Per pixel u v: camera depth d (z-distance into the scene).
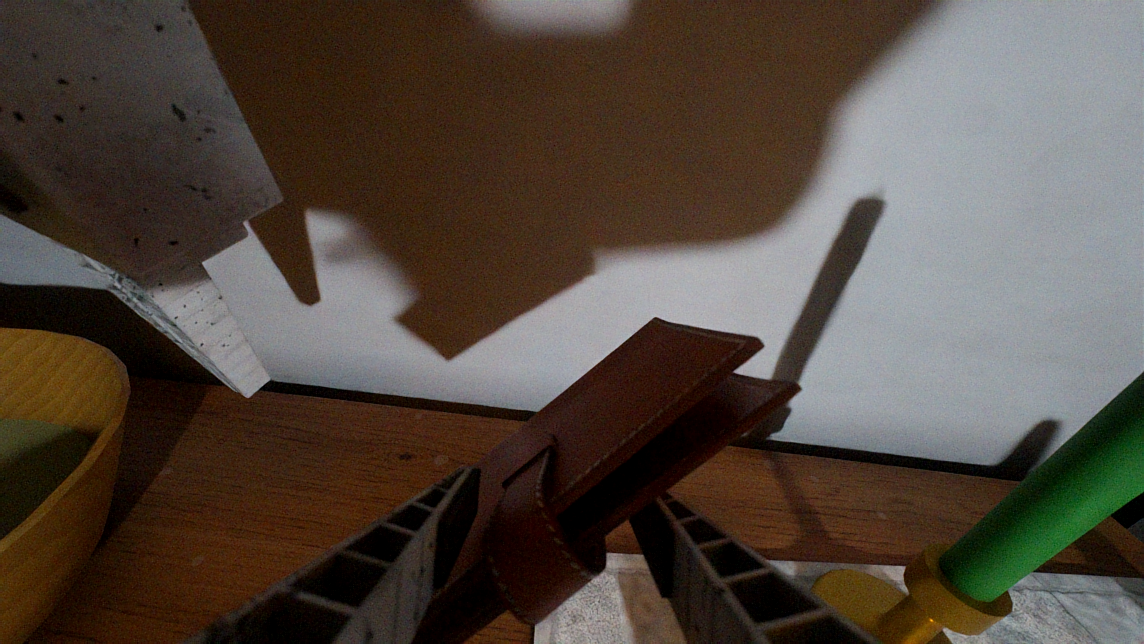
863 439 0.367
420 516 0.076
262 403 0.351
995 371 0.319
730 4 0.213
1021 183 0.247
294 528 0.261
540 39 0.228
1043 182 0.246
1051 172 0.243
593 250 0.292
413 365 0.364
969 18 0.209
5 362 0.253
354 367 0.370
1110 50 0.212
